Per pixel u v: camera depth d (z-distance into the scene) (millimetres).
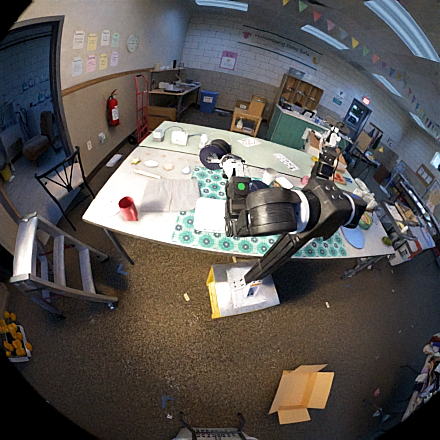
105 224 615
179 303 1040
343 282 1460
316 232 355
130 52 1391
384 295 1345
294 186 1219
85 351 423
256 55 3317
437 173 2692
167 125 1480
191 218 789
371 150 5106
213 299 1016
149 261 1211
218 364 743
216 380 633
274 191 305
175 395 455
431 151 2917
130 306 886
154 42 1813
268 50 3174
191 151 1220
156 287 1075
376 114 4013
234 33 2855
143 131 2424
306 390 553
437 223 2418
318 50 2970
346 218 347
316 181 360
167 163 1029
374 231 1093
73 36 402
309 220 324
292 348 903
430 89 938
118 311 815
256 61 3445
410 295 1320
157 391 437
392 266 1755
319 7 1040
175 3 1496
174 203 822
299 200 320
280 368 758
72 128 1030
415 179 3807
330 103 4109
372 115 4082
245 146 1496
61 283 438
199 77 3777
